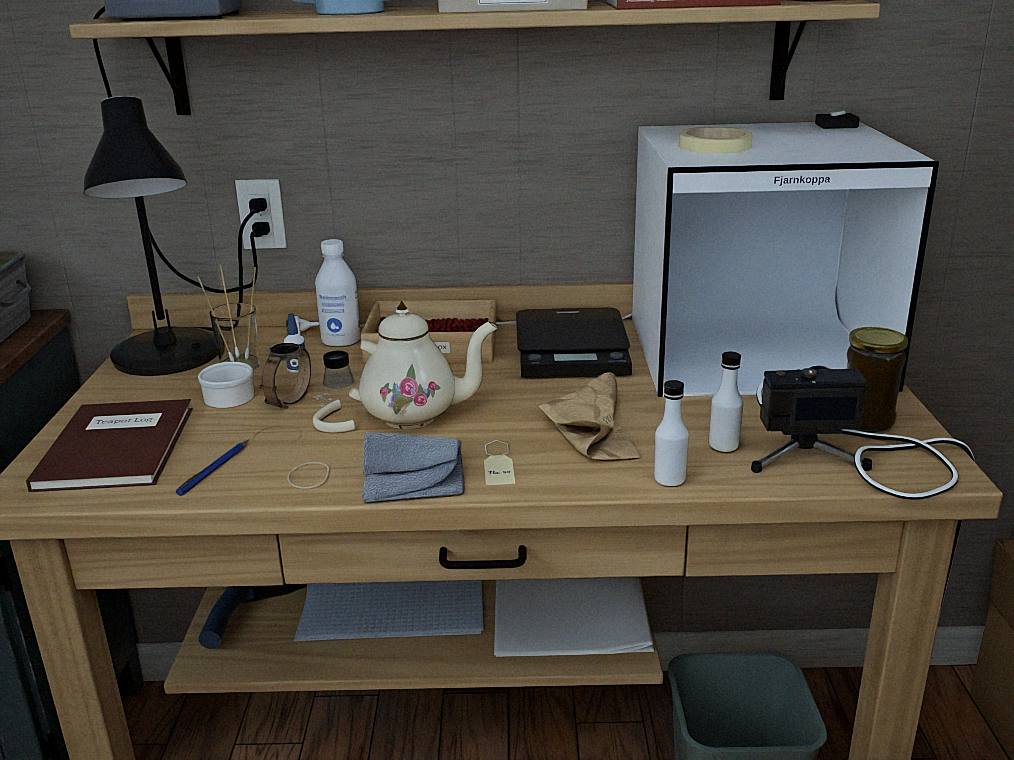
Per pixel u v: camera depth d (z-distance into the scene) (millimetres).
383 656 1537
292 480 1187
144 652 1953
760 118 1535
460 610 1625
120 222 1602
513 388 1412
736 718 1635
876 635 1285
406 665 1517
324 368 1494
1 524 1136
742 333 1569
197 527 1138
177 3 1312
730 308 1617
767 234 1582
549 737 1816
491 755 1779
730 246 1590
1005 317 1673
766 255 1596
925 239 1280
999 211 1597
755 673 1603
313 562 1204
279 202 1584
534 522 1136
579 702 1896
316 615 1629
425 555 1200
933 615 1229
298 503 1138
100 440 1260
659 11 1301
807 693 1511
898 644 1248
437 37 1484
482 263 1632
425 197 1586
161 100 1522
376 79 1510
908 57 1498
